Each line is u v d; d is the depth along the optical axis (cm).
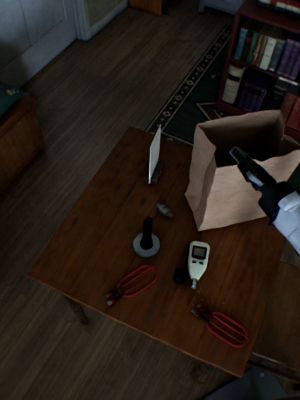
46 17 254.4
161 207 120.3
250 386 157.3
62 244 115.1
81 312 153.7
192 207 122.5
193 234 118.3
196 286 108.7
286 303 134.2
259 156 117.8
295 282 138.9
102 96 259.5
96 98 258.2
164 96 261.0
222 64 283.2
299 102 217.3
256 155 116.9
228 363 96.6
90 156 229.0
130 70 276.4
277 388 156.8
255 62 211.4
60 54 285.8
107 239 116.5
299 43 188.1
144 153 136.2
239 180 96.6
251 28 198.8
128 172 131.2
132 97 259.6
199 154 102.3
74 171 222.3
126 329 171.9
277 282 138.8
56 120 245.5
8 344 165.8
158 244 114.0
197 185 113.0
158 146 122.9
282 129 99.3
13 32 232.4
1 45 228.2
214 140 105.1
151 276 110.1
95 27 298.1
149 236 108.6
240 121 100.9
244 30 198.5
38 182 217.2
